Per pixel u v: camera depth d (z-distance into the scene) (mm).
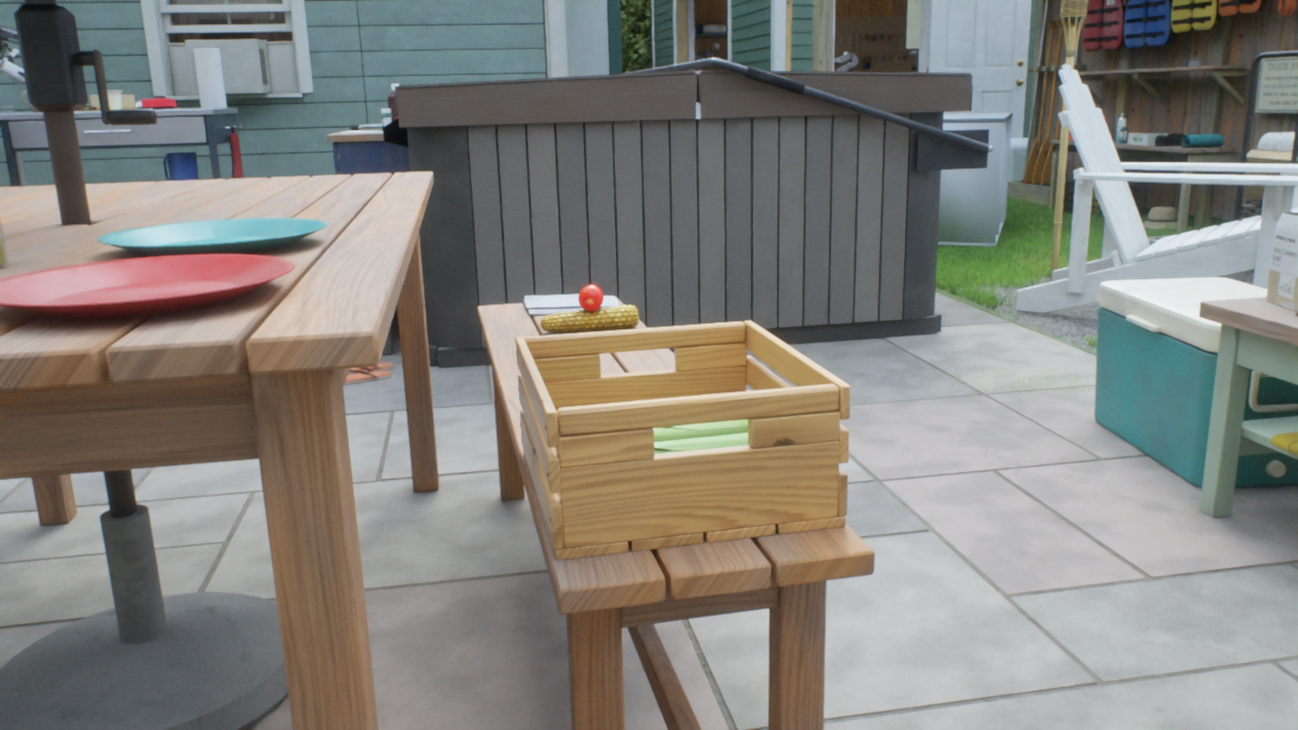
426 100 3276
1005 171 6630
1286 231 2019
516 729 1495
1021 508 2238
